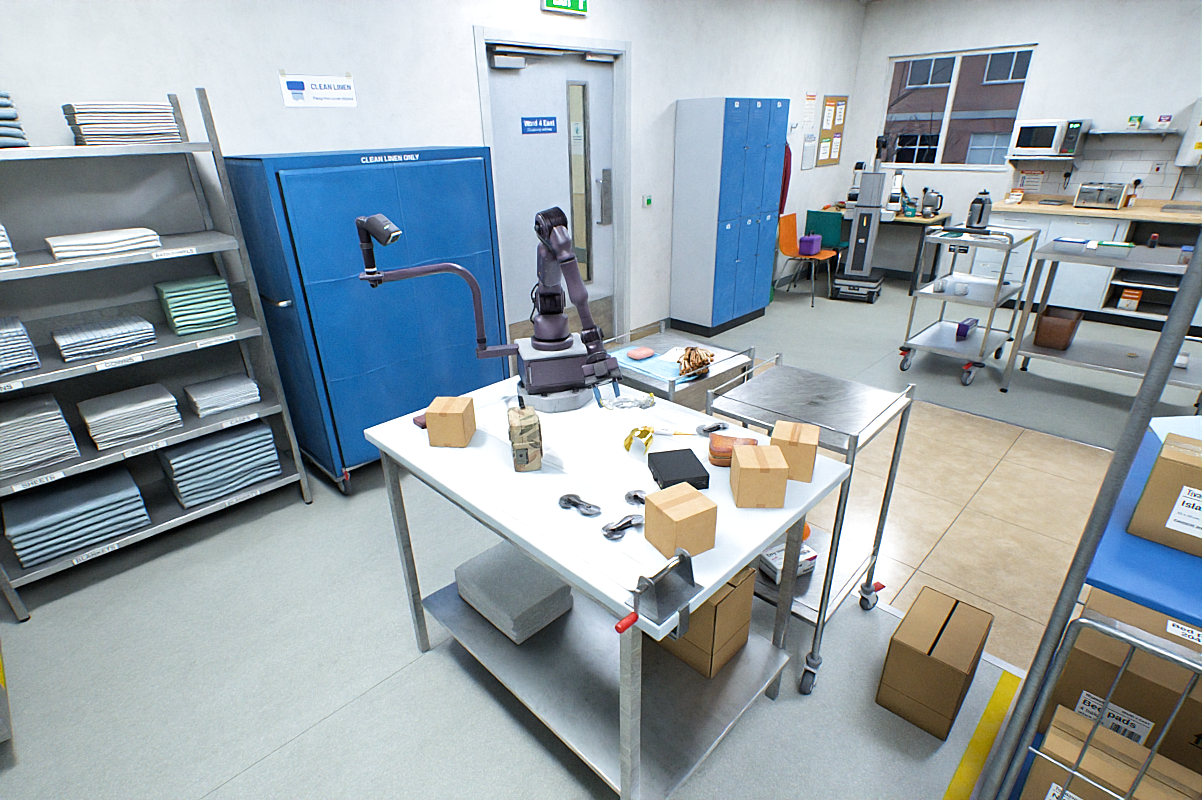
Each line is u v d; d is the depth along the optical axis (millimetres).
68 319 2461
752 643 1813
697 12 4486
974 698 1875
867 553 2114
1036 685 1092
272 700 1933
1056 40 5217
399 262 2732
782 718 1829
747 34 4963
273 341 2886
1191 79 4737
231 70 2605
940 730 1742
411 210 2718
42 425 2199
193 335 2482
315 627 2213
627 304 4860
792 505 1349
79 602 2364
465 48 3311
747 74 5113
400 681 1987
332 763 1734
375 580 2437
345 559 2562
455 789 1657
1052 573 2375
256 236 2584
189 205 2637
